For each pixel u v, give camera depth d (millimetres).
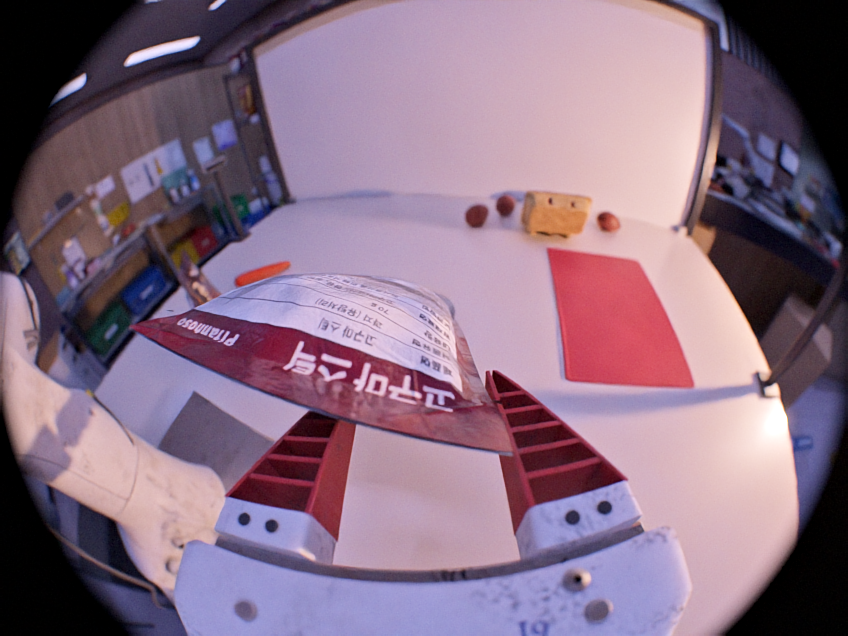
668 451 254
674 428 274
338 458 88
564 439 83
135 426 341
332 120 812
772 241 557
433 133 771
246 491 68
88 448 94
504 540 230
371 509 270
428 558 225
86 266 1140
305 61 647
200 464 288
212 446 311
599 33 372
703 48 219
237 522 53
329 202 1019
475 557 221
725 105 1092
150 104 1316
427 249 653
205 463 290
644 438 278
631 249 596
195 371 442
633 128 534
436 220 768
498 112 663
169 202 2067
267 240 839
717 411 265
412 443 328
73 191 879
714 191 702
